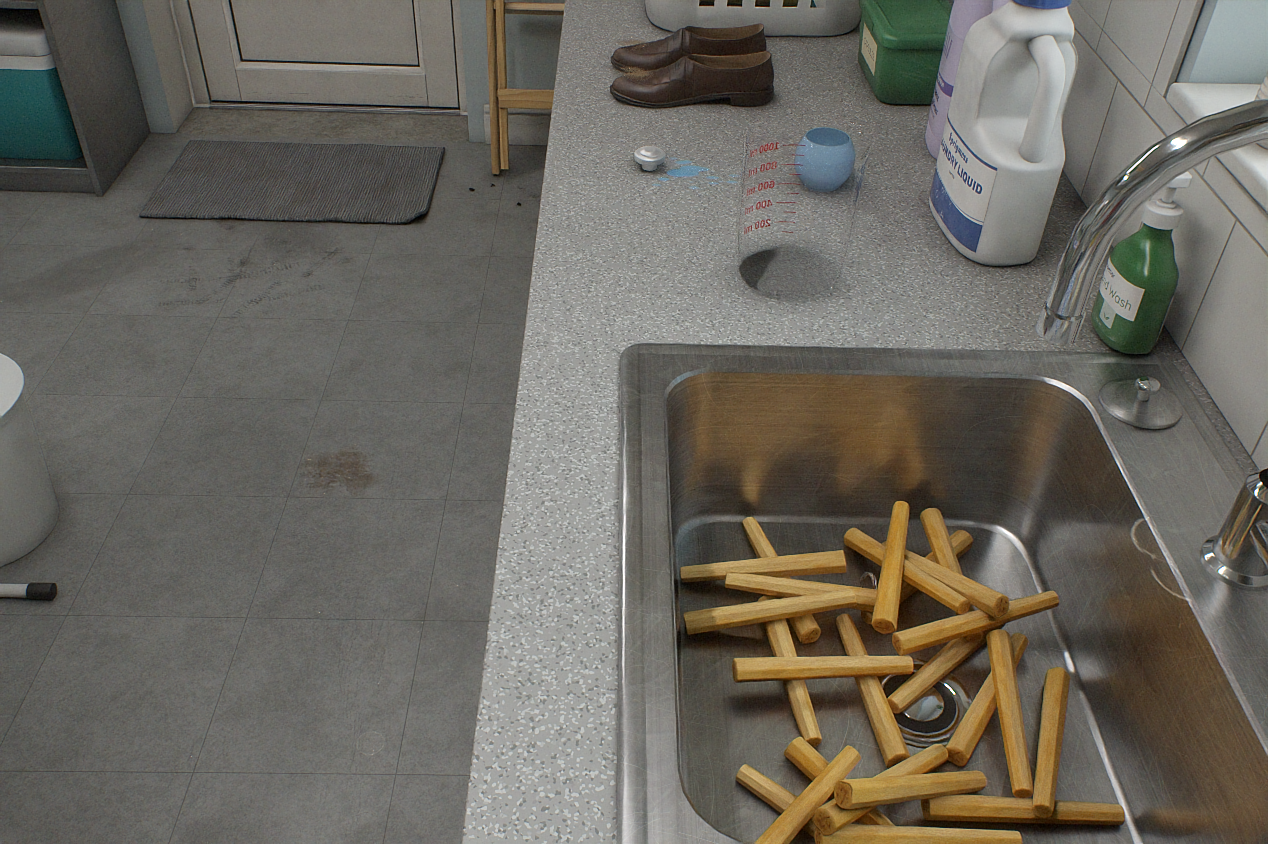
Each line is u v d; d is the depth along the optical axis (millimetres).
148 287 2737
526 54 3238
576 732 710
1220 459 930
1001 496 1091
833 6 1619
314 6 3368
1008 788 883
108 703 1804
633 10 1720
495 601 792
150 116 3356
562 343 1037
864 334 1062
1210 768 772
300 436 2324
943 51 1320
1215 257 997
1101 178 1232
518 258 2893
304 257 2866
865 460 1070
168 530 2104
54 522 2101
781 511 1106
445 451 2300
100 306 2668
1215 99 1036
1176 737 815
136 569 2027
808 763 875
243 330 2610
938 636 945
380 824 1653
